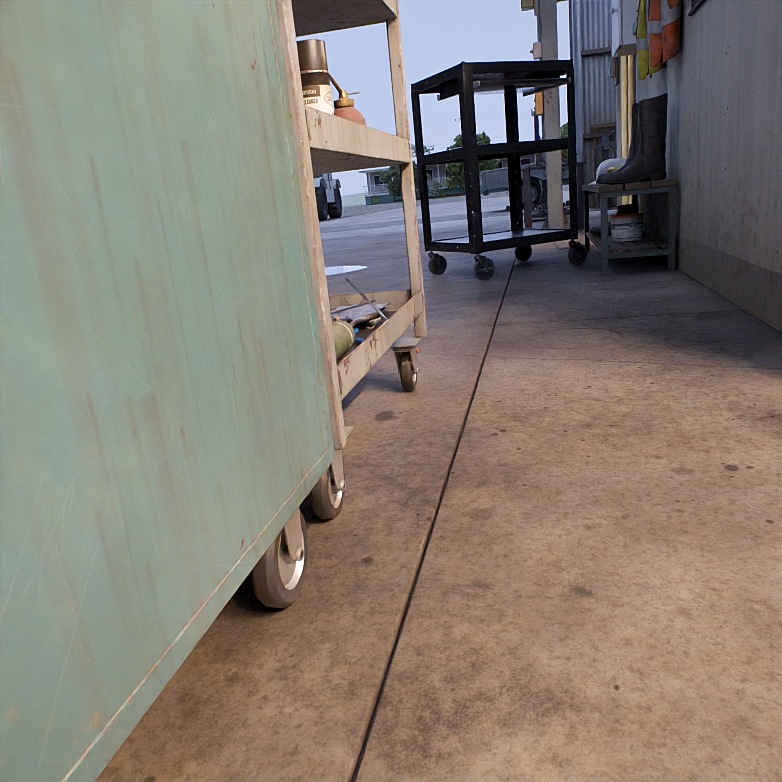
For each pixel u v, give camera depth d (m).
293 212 0.748
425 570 0.874
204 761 0.604
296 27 1.466
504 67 3.374
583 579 0.818
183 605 0.496
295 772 0.582
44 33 0.378
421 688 0.665
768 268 1.949
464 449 1.270
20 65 0.360
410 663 0.703
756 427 1.229
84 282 0.403
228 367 0.581
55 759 0.365
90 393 0.404
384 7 1.384
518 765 0.565
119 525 0.426
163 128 0.495
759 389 1.431
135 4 0.466
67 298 0.388
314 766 0.586
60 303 0.382
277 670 0.713
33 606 0.354
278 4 0.805
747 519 0.916
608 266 3.633
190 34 0.539
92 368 0.407
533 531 0.944
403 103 1.517
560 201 5.928
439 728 0.613
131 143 0.455
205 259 0.549
